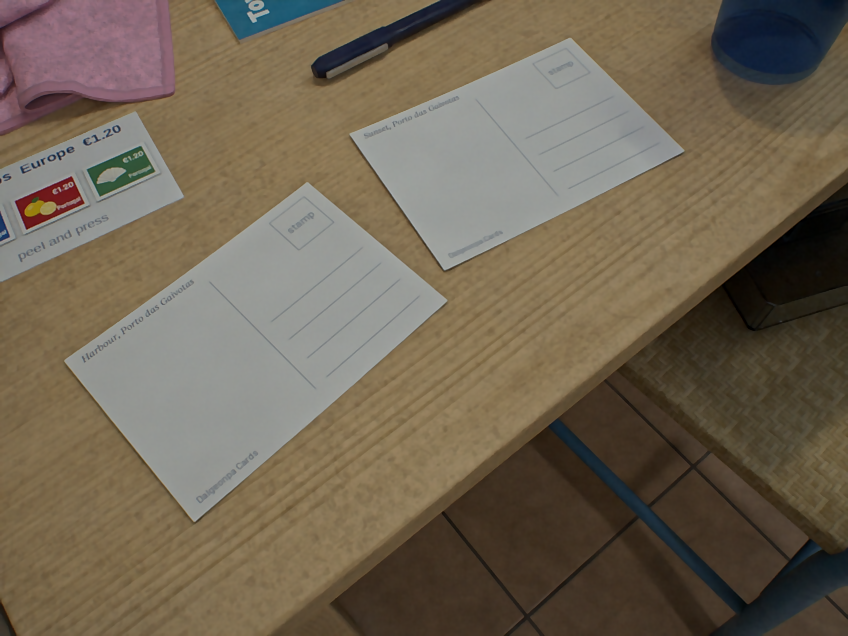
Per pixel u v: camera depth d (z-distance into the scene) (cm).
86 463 31.1
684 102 40.2
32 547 29.4
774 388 63.6
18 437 31.8
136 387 32.7
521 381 32.2
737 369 64.6
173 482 30.3
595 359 32.6
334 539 29.1
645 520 85.4
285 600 28.0
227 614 27.8
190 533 29.4
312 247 36.1
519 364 32.6
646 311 33.7
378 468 30.5
